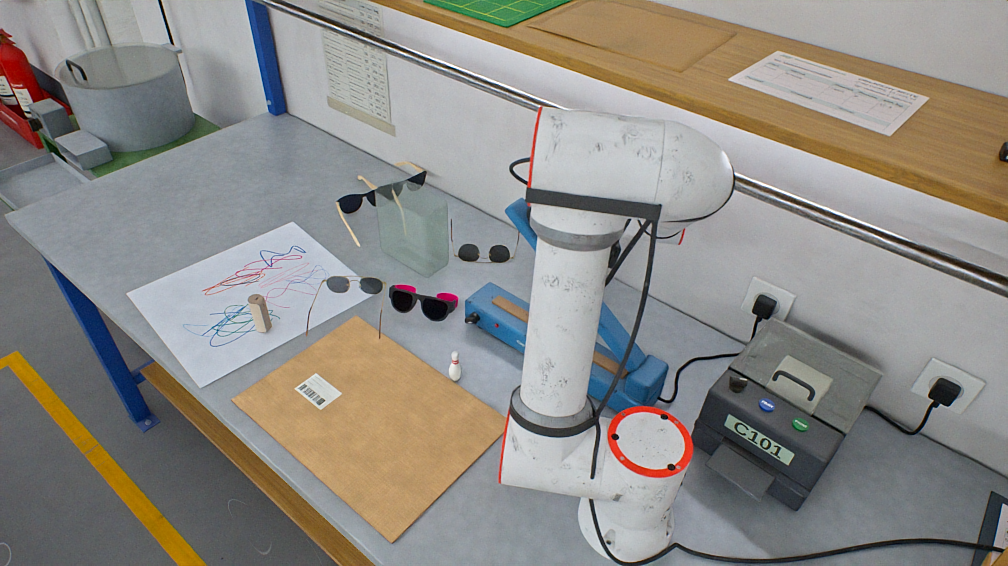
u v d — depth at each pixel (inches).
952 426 44.96
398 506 40.46
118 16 122.60
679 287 54.44
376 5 60.78
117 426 81.86
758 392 41.02
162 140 78.84
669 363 50.64
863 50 37.04
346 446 43.64
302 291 55.32
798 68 35.20
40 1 115.87
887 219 40.86
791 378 40.67
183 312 52.90
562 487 35.33
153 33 93.45
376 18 61.67
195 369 48.40
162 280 55.74
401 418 45.54
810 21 38.05
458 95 59.88
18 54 125.29
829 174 41.78
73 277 55.72
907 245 33.54
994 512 41.64
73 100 74.40
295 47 72.63
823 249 44.59
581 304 31.13
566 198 28.33
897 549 39.65
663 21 40.20
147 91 74.82
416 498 40.92
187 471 77.41
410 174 70.69
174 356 49.36
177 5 84.95
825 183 42.24
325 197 66.25
